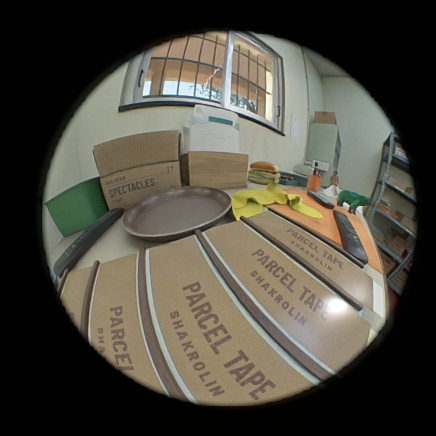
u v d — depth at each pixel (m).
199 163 0.260
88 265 0.058
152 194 0.214
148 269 0.065
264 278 0.067
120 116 0.163
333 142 0.619
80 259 0.056
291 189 0.437
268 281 0.065
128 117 0.188
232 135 0.283
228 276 0.065
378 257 0.075
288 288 0.058
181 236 0.109
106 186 0.142
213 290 0.059
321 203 0.272
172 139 0.190
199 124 0.224
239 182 0.364
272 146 0.667
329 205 0.250
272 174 0.432
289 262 0.079
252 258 0.084
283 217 0.146
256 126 0.520
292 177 0.578
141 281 0.051
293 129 0.684
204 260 0.080
